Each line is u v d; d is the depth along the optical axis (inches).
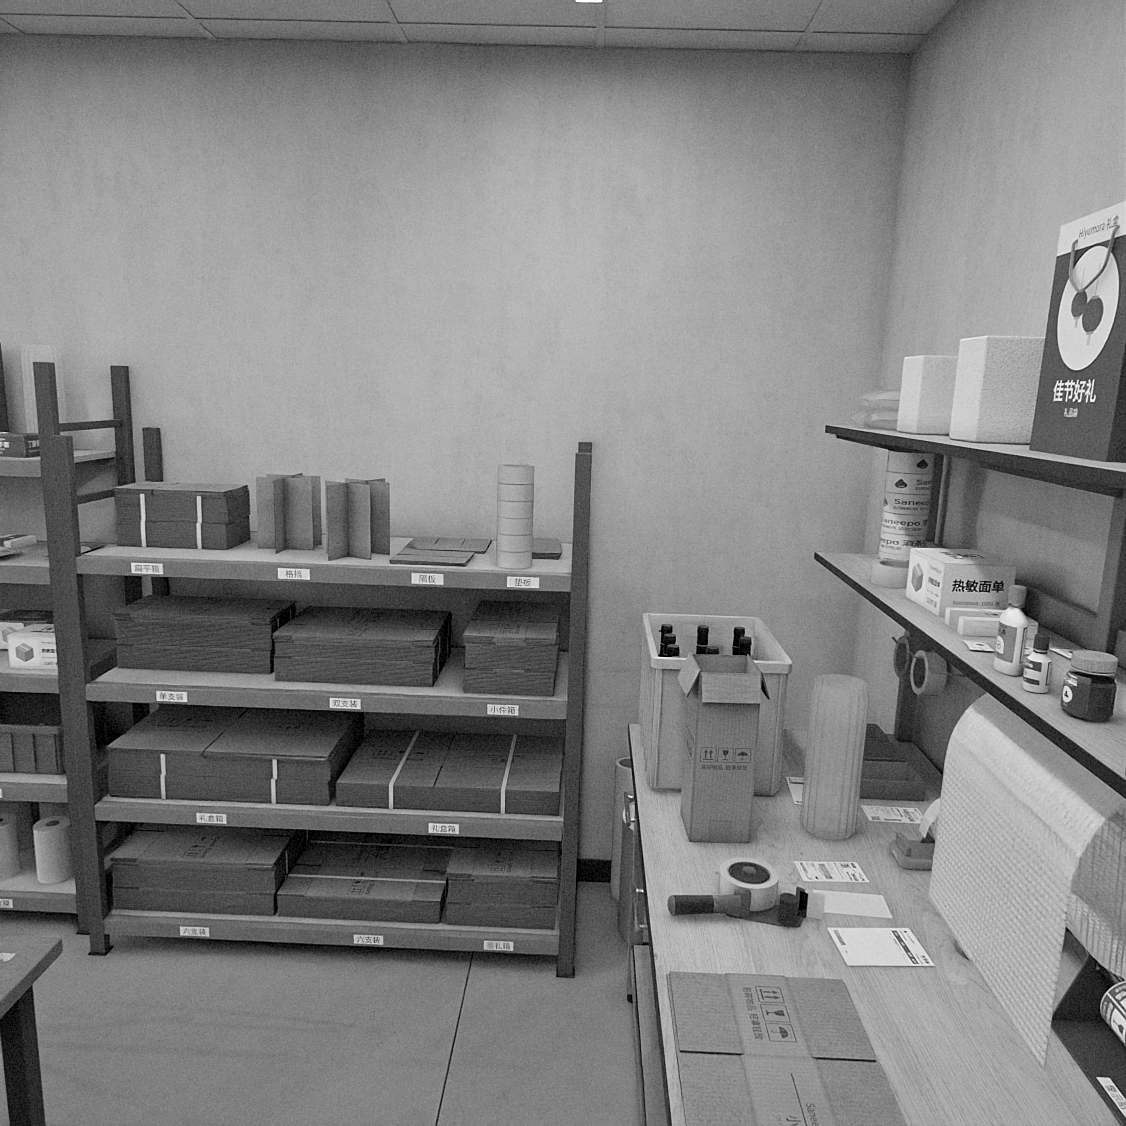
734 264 111.98
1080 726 45.94
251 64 109.22
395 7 98.03
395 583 98.96
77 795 109.26
